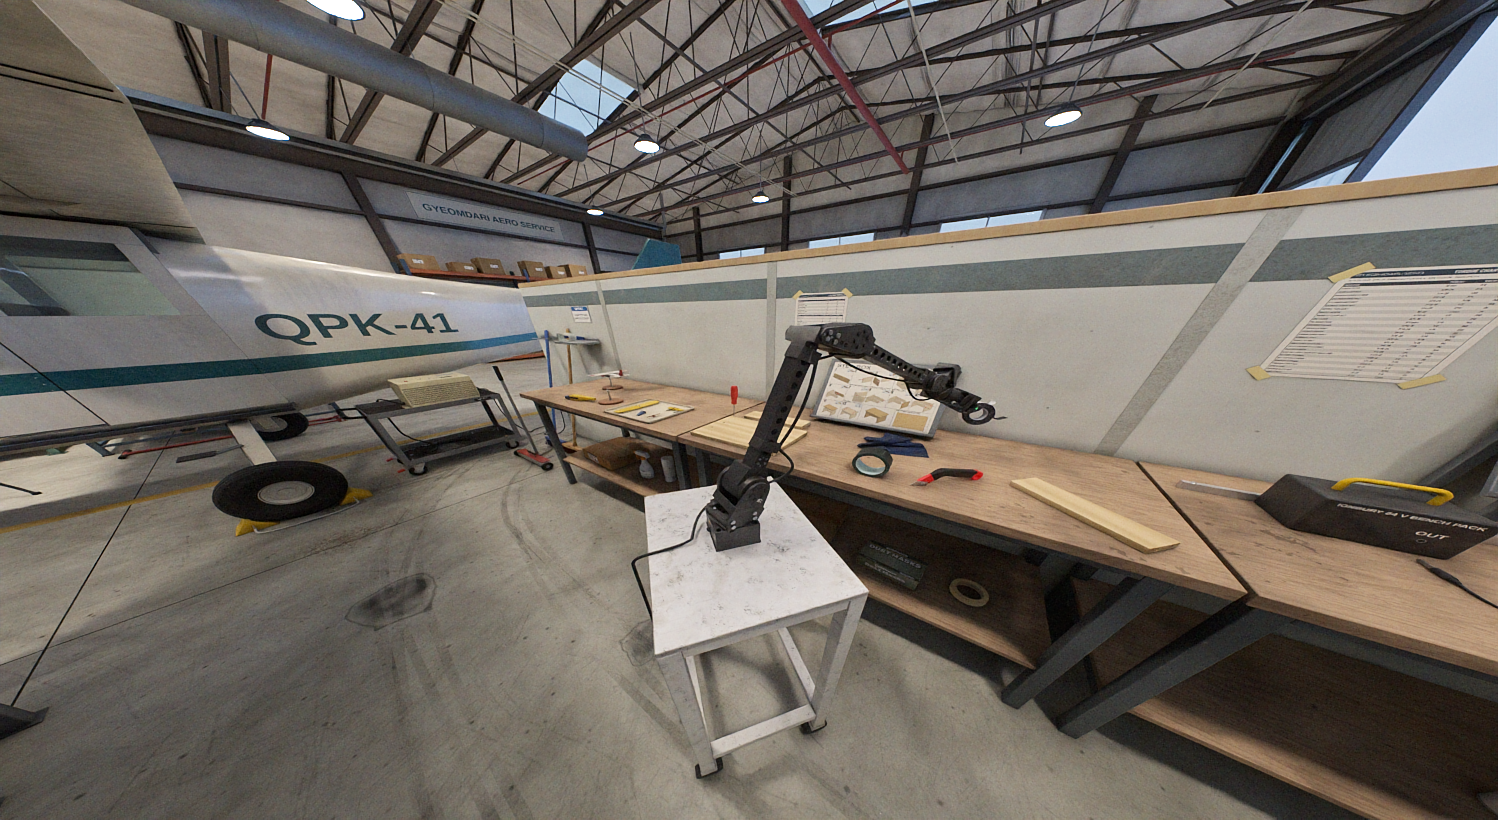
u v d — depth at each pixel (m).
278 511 1.820
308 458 2.693
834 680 0.698
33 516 1.936
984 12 4.091
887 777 0.818
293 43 2.850
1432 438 0.681
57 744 0.897
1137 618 0.989
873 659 1.096
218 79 3.972
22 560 1.583
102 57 3.952
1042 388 1.000
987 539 1.336
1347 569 0.554
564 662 1.096
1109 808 0.764
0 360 1.456
